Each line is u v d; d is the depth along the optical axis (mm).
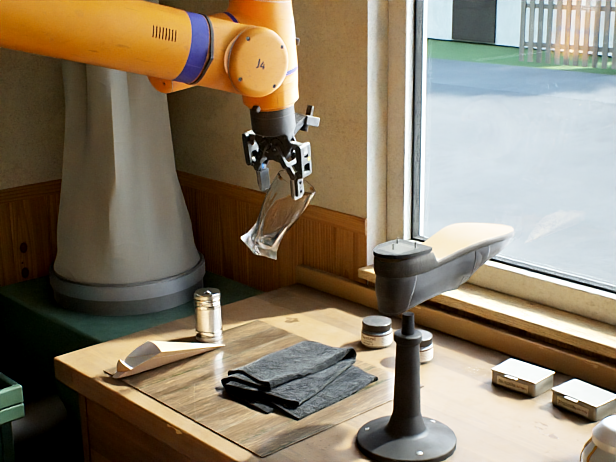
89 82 2106
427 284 1428
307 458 1475
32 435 2139
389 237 2131
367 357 1830
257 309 2078
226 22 1427
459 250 1454
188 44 1371
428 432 1502
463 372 1760
